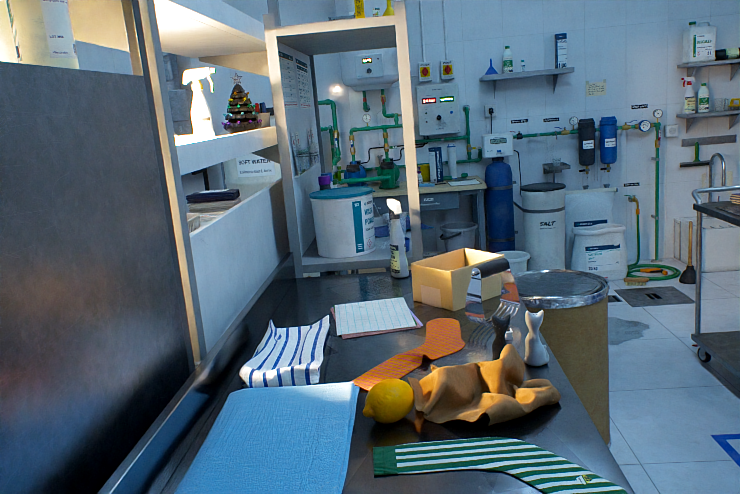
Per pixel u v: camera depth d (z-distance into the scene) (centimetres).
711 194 505.6
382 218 301.3
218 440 109.7
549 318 238.1
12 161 79.1
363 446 107.3
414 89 505.1
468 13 491.5
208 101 514.8
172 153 133.5
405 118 211.7
